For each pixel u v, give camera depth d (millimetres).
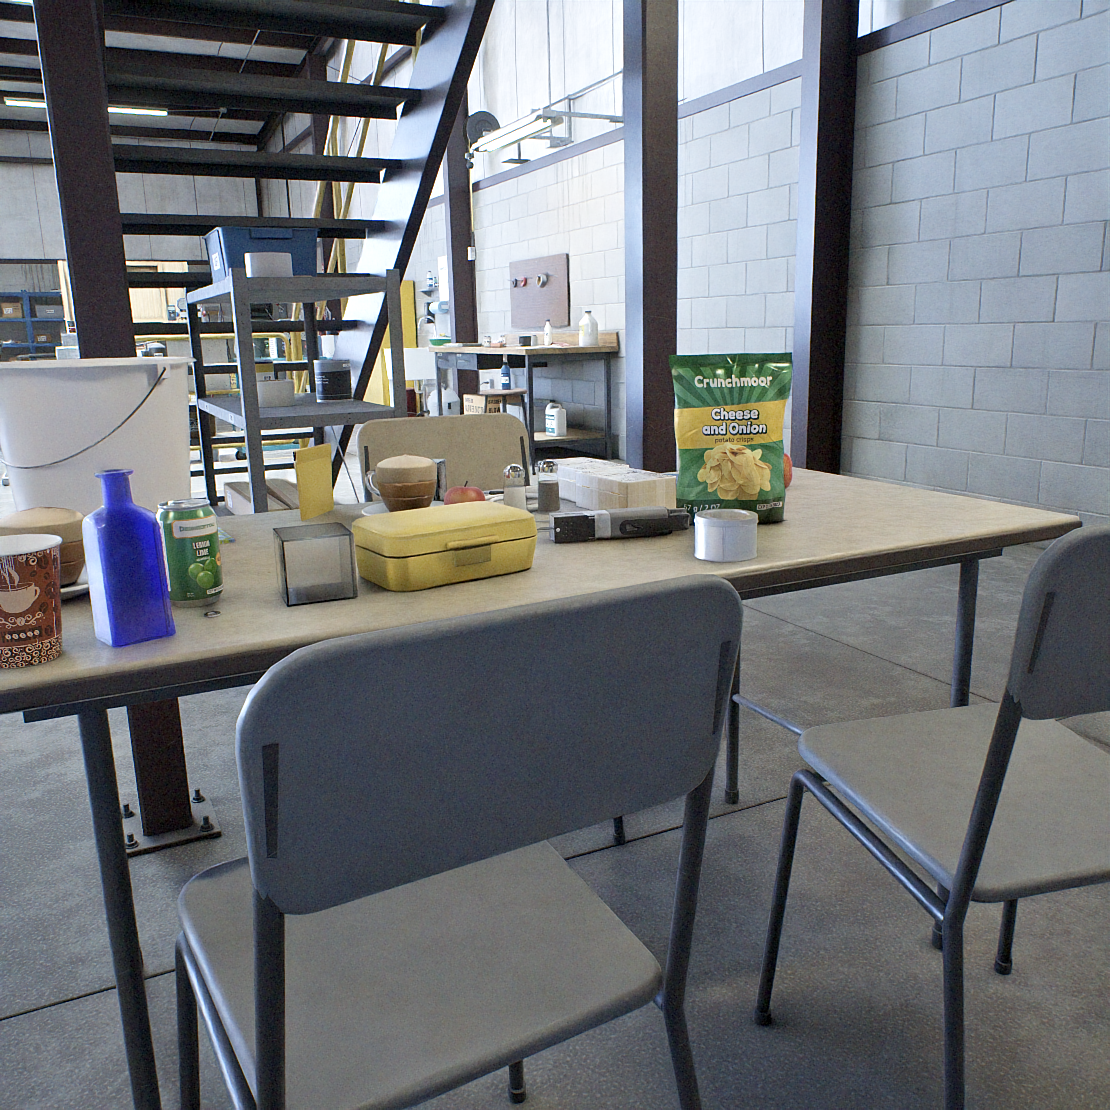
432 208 11034
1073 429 4326
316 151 14374
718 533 1257
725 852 1995
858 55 5168
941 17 4672
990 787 976
